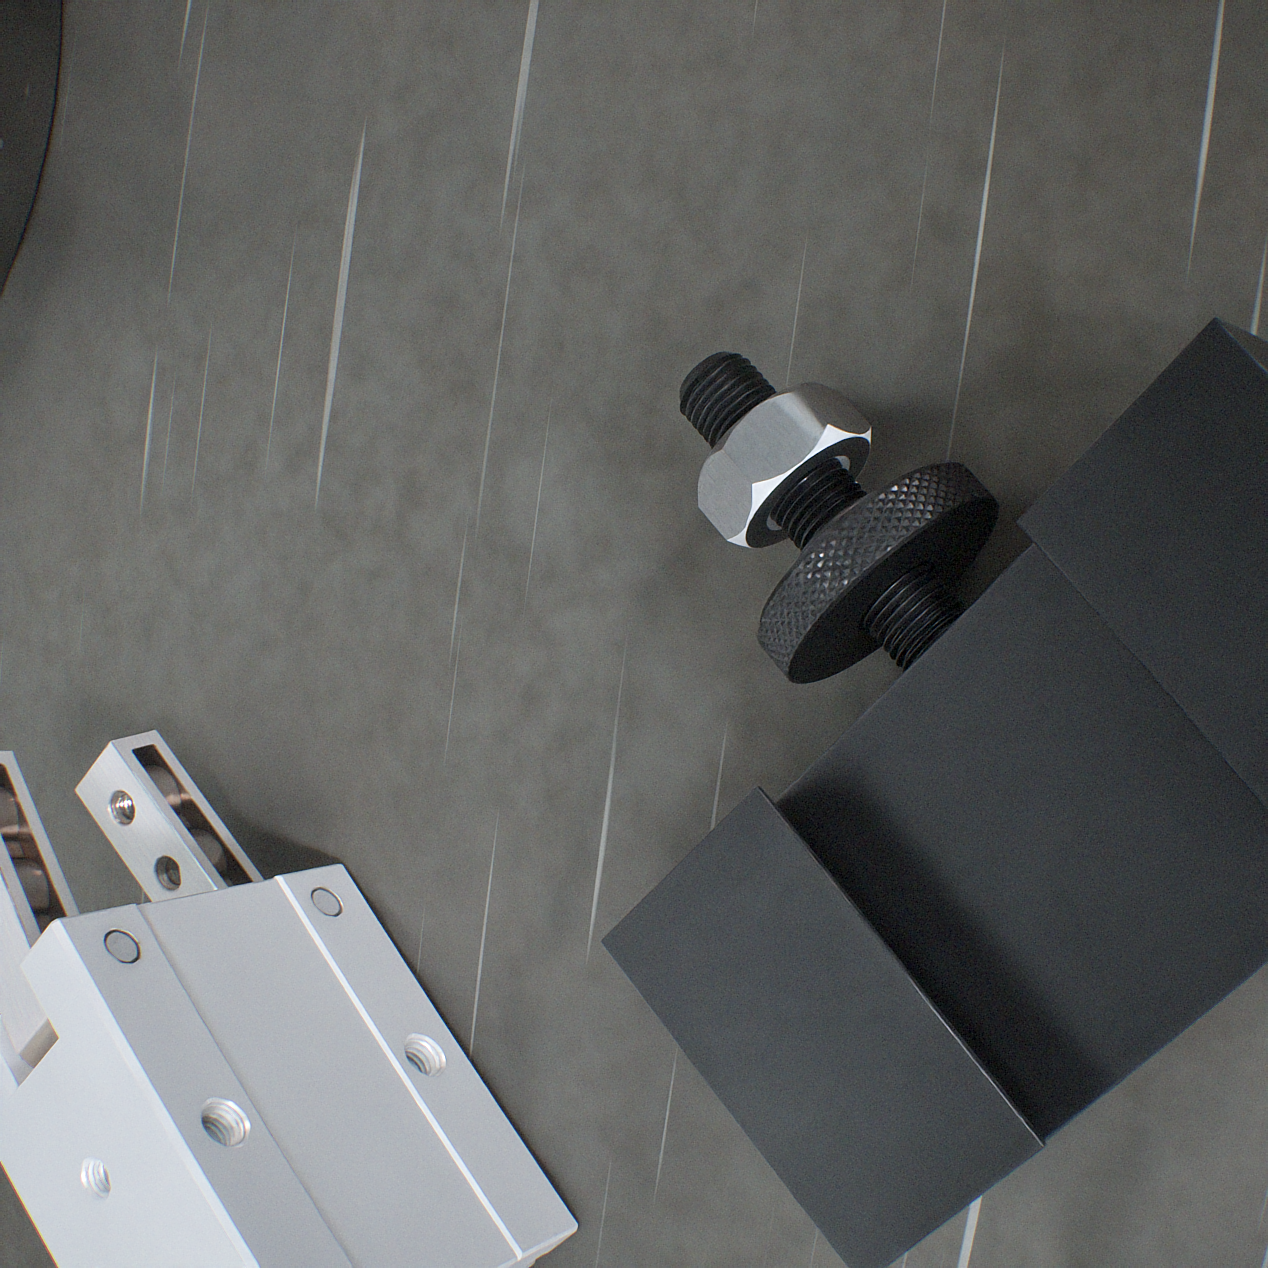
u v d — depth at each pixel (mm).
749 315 209
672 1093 218
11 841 225
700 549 214
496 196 229
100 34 271
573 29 221
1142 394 152
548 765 227
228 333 256
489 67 229
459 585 234
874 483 201
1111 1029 166
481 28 229
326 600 247
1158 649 152
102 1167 204
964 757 173
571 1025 226
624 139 218
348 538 244
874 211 200
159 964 209
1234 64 176
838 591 171
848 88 201
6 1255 297
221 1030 209
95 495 273
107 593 272
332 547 246
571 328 223
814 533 184
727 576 212
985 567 194
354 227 242
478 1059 235
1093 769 166
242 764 257
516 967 231
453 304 233
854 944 169
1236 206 177
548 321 225
